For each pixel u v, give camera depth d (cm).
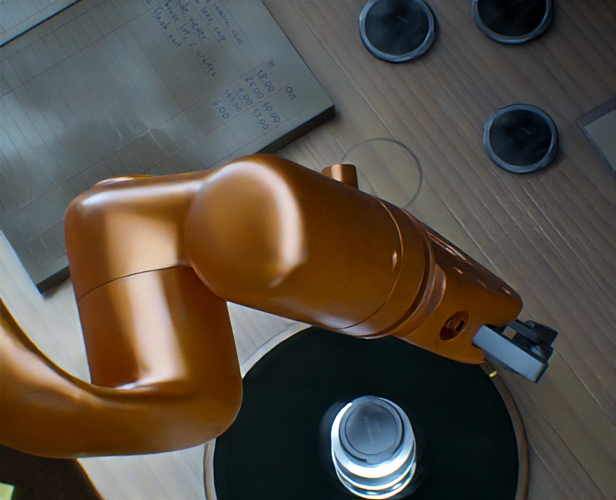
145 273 90.3
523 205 125.8
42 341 124.9
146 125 127.7
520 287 123.8
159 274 90.4
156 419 87.3
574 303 123.1
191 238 89.2
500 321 103.9
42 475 202.1
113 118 128.1
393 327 98.8
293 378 119.9
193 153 126.7
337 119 129.0
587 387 121.1
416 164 127.4
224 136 127.0
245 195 88.0
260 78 128.3
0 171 127.3
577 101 128.1
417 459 117.5
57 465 202.4
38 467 202.5
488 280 103.6
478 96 128.8
